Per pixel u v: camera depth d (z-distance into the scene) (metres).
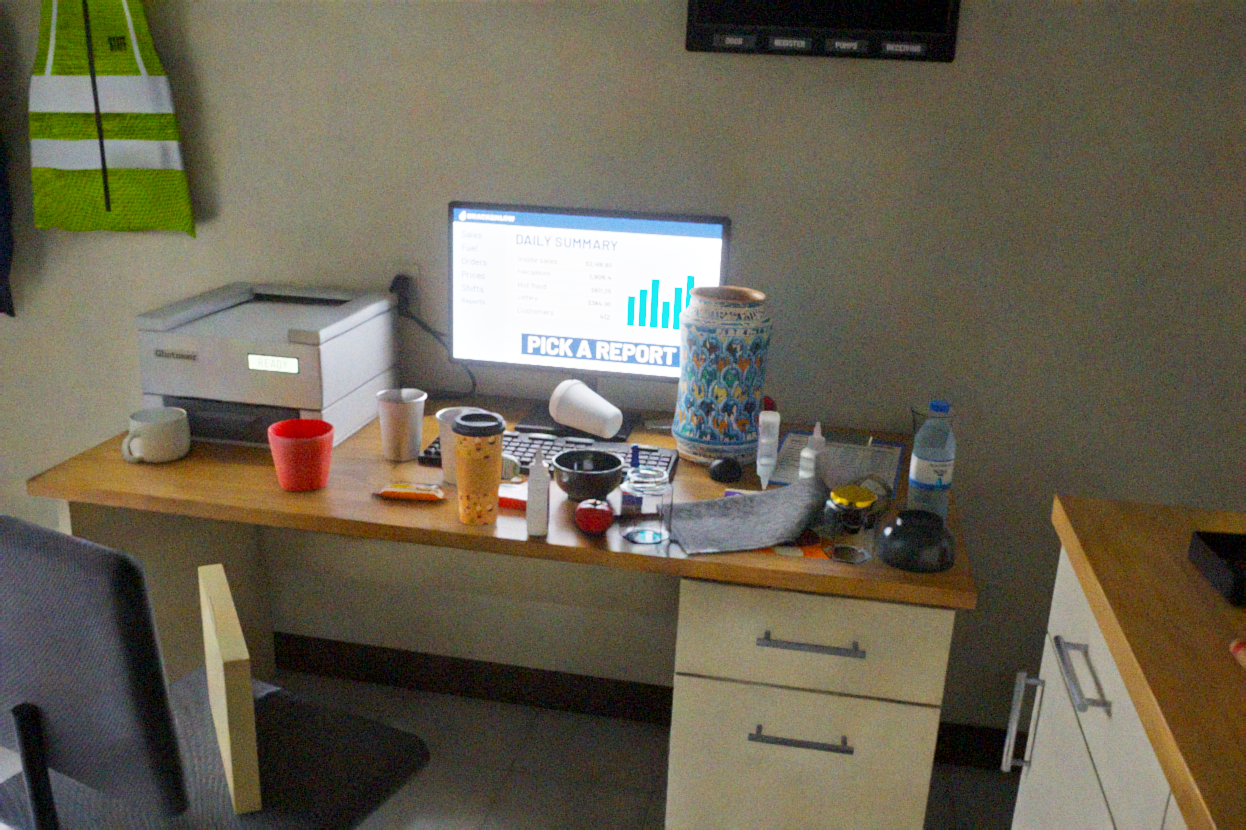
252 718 1.409
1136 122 2.001
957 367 2.188
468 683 2.607
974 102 2.046
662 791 2.301
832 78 2.083
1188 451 2.145
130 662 1.146
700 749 1.737
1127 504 1.448
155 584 2.140
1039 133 2.039
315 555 2.520
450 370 2.399
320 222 2.362
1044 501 2.228
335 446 2.032
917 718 1.651
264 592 2.586
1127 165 2.024
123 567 1.115
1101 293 2.096
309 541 2.513
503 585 2.447
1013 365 2.166
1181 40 1.948
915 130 2.080
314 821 1.438
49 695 1.235
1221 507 2.162
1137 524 1.382
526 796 2.268
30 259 2.526
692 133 2.162
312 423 1.871
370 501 1.789
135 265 2.477
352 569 2.511
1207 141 1.986
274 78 2.293
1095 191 2.048
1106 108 2.004
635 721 2.549
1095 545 1.314
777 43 2.006
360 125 2.286
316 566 2.527
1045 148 2.044
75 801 1.446
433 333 2.319
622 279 2.111
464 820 2.186
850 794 1.708
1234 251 2.028
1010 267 2.116
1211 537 1.274
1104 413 2.157
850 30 1.980
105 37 2.249
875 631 1.625
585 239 2.103
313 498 1.791
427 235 2.324
